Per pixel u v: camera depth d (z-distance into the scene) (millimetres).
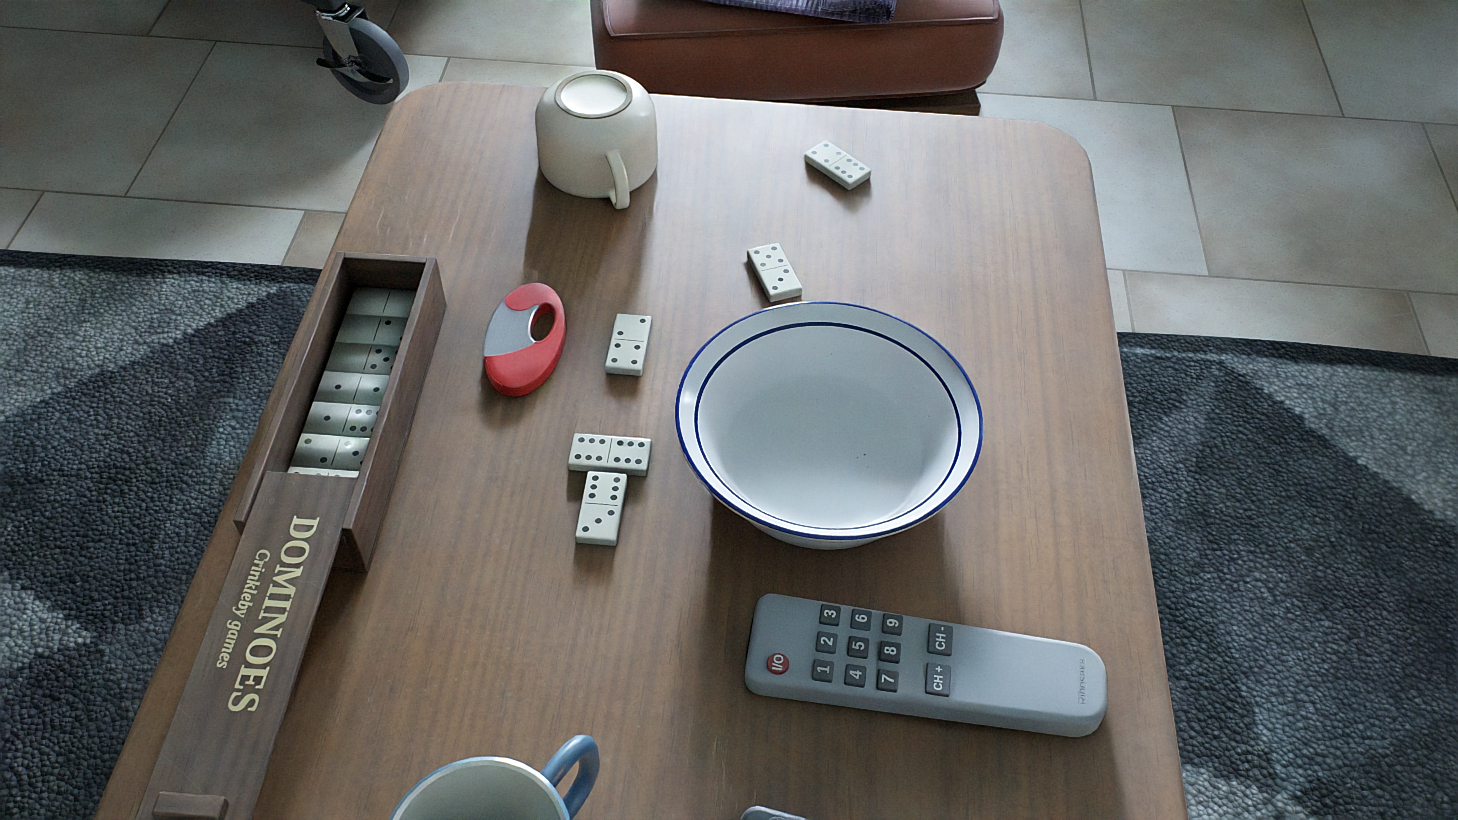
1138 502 766
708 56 1278
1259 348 1421
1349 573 1233
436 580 722
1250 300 1478
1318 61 1783
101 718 1115
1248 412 1363
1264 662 1169
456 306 860
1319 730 1126
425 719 667
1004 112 1697
